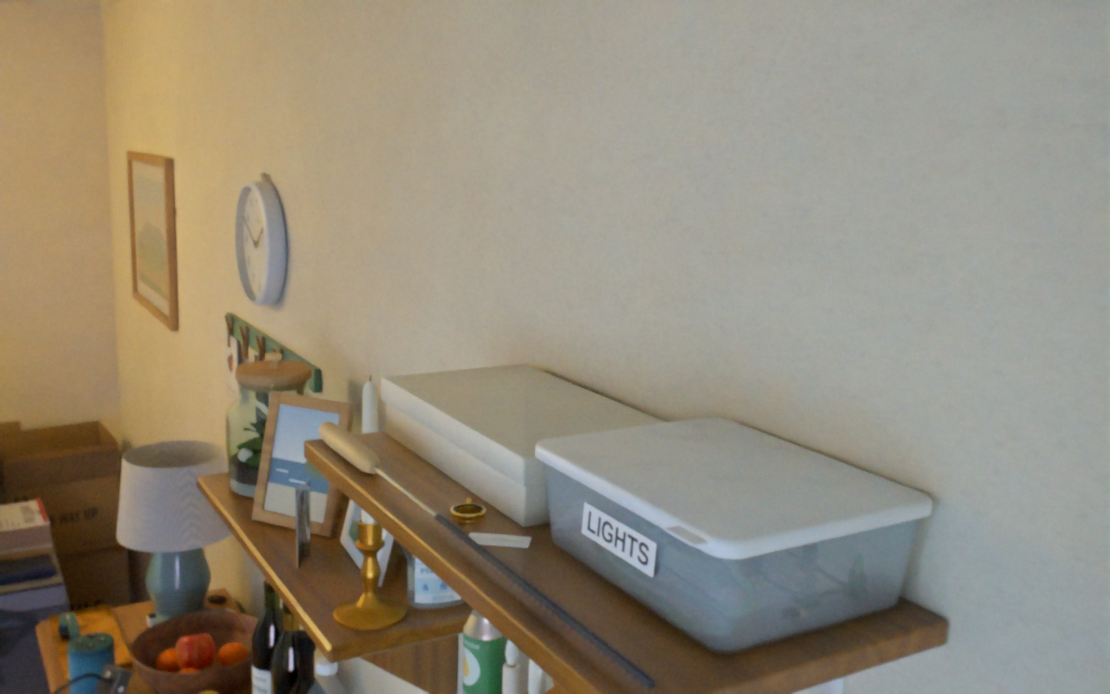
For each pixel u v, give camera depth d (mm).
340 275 1776
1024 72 659
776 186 857
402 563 1486
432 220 1440
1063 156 640
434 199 1430
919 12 725
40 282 3823
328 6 1739
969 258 703
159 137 3025
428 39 1412
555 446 820
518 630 708
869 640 700
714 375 941
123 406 3957
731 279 912
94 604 3730
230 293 2433
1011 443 685
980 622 715
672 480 748
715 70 912
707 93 923
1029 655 684
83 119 3803
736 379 915
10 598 2917
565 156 1133
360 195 1670
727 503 705
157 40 2958
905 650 715
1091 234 628
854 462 803
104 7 3687
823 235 816
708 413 952
